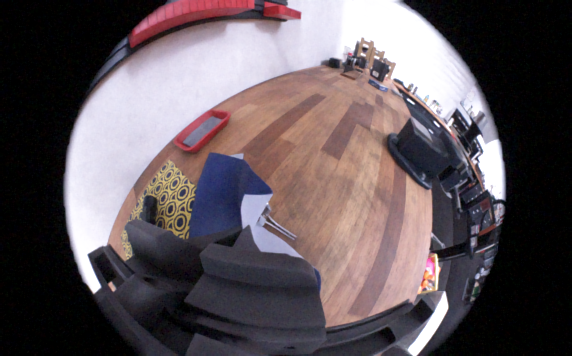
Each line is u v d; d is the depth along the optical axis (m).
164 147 0.247
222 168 0.183
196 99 0.273
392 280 0.128
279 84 0.397
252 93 0.355
